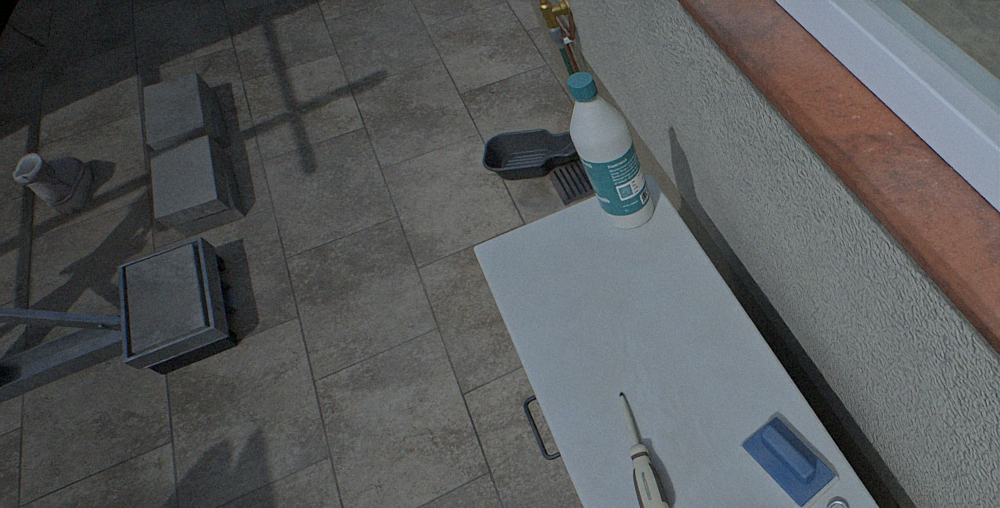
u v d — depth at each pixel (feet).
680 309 2.969
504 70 8.292
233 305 6.393
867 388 2.837
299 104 8.033
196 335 5.842
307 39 8.749
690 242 3.179
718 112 2.821
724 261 4.289
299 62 8.484
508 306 3.010
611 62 4.440
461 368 5.952
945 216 1.597
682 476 2.548
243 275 6.613
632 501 2.501
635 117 4.637
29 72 8.578
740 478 2.537
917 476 2.802
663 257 3.134
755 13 2.082
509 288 3.065
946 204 1.618
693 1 2.129
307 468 5.477
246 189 7.268
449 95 8.056
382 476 5.418
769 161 2.541
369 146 7.597
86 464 5.559
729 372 2.787
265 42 8.731
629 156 2.880
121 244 6.878
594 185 2.983
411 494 5.327
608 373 2.803
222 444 5.619
